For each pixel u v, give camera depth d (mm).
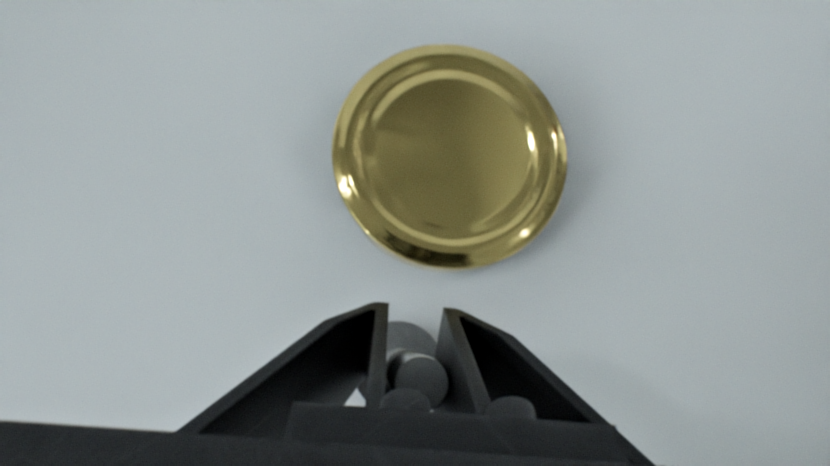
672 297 152
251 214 146
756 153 164
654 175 159
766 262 157
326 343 83
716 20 173
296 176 149
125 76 151
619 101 163
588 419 72
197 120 150
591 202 156
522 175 144
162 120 149
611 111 162
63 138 146
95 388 133
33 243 139
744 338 151
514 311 147
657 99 165
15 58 149
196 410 134
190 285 140
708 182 160
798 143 166
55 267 138
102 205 143
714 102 166
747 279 155
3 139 144
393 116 144
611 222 155
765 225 159
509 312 147
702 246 156
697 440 144
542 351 145
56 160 144
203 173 147
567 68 164
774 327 153
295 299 142
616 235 154
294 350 77
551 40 166
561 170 147
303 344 78
